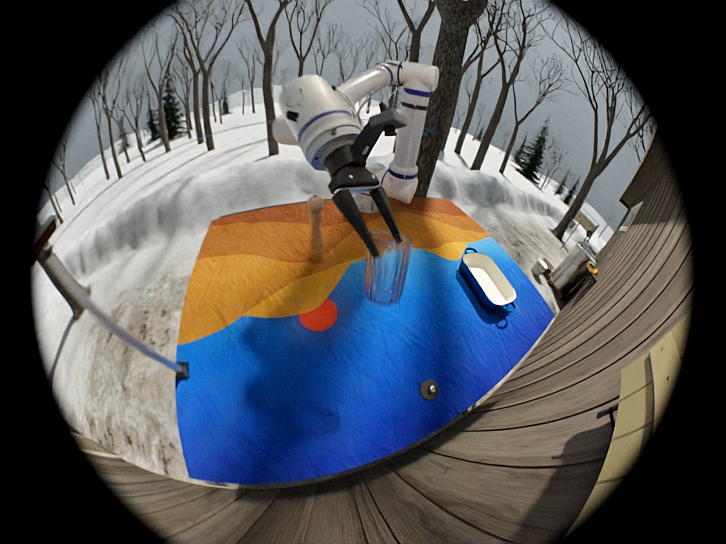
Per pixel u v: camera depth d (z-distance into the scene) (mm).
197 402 335
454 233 1110
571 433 173
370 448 362
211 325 514
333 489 575
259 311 591
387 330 617
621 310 322
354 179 229
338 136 203
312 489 583
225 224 889
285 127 333
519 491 132
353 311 650
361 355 548
